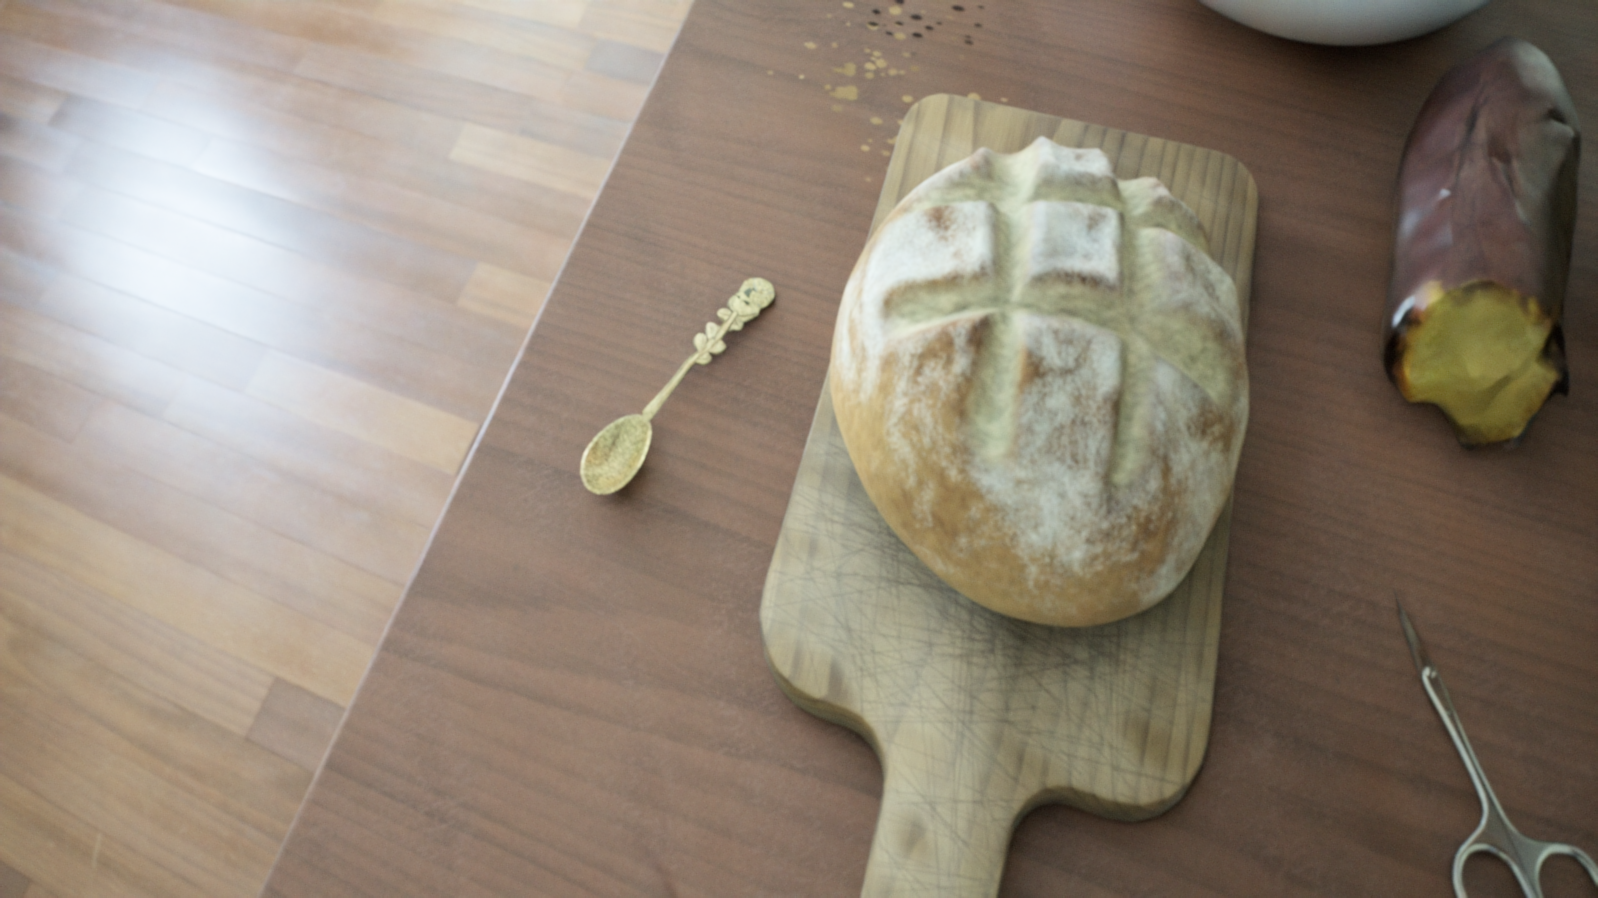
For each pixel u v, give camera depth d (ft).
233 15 6.745
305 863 1.215
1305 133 1.605
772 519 1.374
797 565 1.282
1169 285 1.113
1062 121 1.581
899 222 1.213
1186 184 1.507
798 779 1.218
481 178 5.888
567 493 1.416
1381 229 1.511
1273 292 1.476
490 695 1.293
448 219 5.766
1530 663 1.209
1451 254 1.275
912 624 1.237
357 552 4.859
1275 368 1.419
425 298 5.522
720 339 1.482
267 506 5.012
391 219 5.801
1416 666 1.217
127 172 6.155
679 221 1.620
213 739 4.492
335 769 1.264
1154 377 1.082
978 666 1.207
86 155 6.255
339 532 4.915
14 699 4.646
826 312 1.519
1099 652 1.203
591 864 1.191
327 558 4.856
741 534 1.368
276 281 5.662
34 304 5.734
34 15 6.942
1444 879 1.112
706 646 1.301
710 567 1.350
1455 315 1.255
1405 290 1.304
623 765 1.241
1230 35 1.713
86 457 5.228
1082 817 1.173
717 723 1.255
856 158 1.651
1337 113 1.619
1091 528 1.079
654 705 1.272
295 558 4.869
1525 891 1.091
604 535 1.382
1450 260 1.270
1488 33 1.674
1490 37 1.670
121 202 6.042
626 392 1.483
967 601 1.244
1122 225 1.146
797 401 1.454
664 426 1.452
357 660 4.611
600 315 1.549
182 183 6.071
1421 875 1.116
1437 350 1.274
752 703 1.263
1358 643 1.237
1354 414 1.377
